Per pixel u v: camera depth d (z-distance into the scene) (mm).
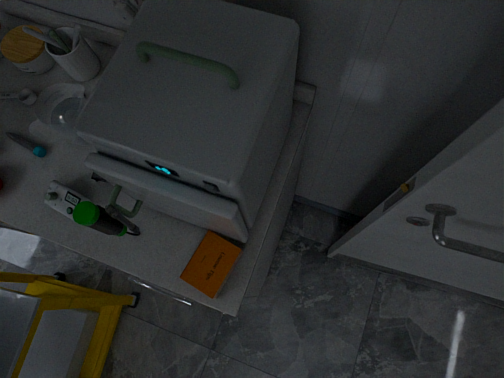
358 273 1580
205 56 497
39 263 1659
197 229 758
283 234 1648
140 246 753
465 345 1473
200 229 758
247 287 741
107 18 833
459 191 537
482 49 538
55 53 836
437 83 640
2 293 902
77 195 746
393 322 1512
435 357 1464
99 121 474
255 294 1187
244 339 1519
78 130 471
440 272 1178
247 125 461
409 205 660
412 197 618
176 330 1542
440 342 1480
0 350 861
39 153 809
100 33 876
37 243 1688
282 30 505
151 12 526
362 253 1266
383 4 525
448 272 1140
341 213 1605
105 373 1503
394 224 806
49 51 801
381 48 611
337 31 612
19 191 804
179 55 454
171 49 457
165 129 465
